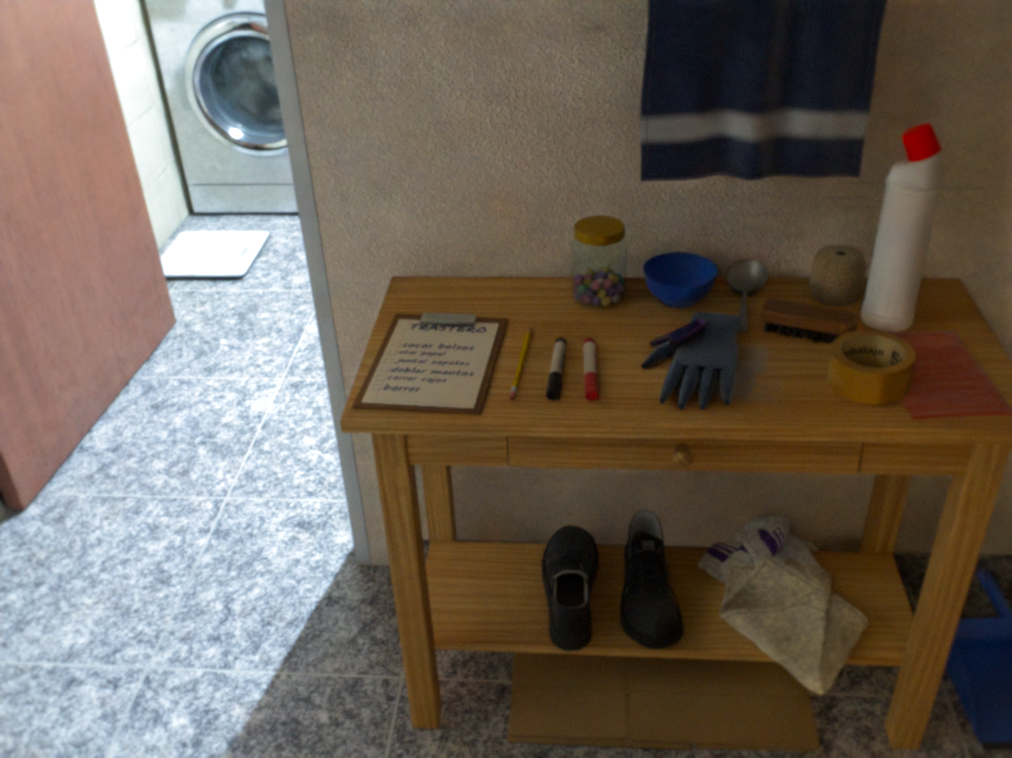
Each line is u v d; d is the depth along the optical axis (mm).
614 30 1381
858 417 1246
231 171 3317
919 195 1290
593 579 1705
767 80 1294
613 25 1377
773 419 1249
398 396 1313
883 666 1741
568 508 1871
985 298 1563
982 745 1603
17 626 1897
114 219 2462
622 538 1903
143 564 2023
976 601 1856
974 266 1534
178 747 1660
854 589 1678
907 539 1848
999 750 1595
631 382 1329
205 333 2771
